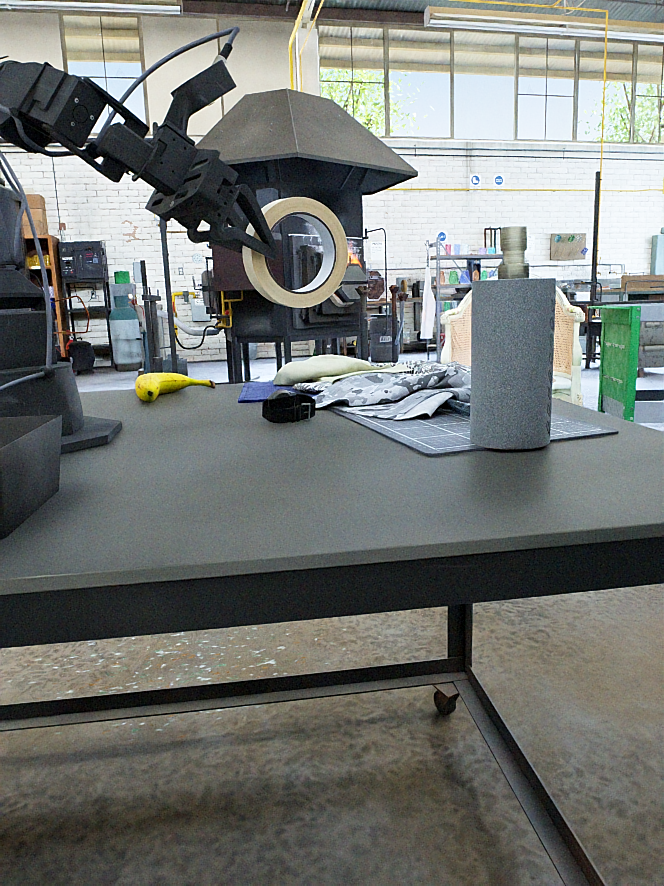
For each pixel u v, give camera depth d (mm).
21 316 678
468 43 10237
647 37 8139
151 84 8882
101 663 1552
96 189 8958
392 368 1048
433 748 1220
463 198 10057
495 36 10085
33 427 509
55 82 516
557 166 10264
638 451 574
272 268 4640
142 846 1015
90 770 1189
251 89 9162
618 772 1137
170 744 1256
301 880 946
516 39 9760
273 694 1276
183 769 1186
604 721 1276
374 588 389
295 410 759
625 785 1106
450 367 945
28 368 671
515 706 1336
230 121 4695
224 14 8823
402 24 9365
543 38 9870
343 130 4828
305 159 5763
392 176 5430
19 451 421
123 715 1223
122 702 1244
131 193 9060
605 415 745
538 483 489
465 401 798
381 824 1045
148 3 6932
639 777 1123
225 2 8782
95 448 664
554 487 477
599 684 1399
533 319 558
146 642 1644
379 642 1608
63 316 8875
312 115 4704
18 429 508
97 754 1232
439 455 584
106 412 890
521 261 574
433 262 10177
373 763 1186
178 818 1071
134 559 369
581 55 10617
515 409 575
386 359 8471
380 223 9877
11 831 1050
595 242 7540
